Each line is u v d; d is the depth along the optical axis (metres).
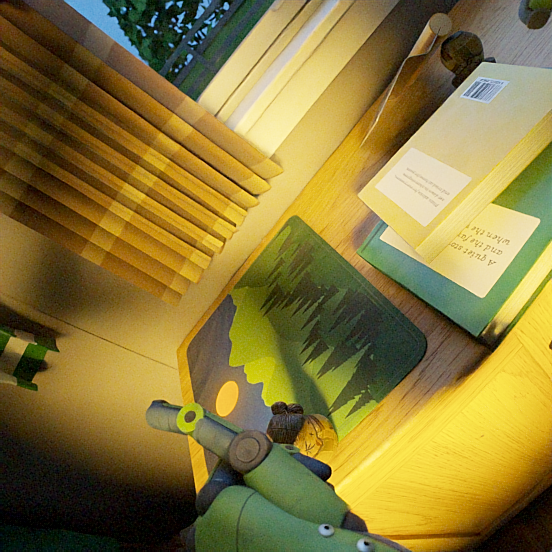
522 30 0.361
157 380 0.664
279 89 0.467
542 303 0.266
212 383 0.484
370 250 0.334
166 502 0.857
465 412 0.323
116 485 0.769
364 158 0.479
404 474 0.344
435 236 0.261
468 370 0.248
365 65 0.516
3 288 0.493
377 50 0.511
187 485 0.847
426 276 0.272
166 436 0.741
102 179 0.389
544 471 0.554
